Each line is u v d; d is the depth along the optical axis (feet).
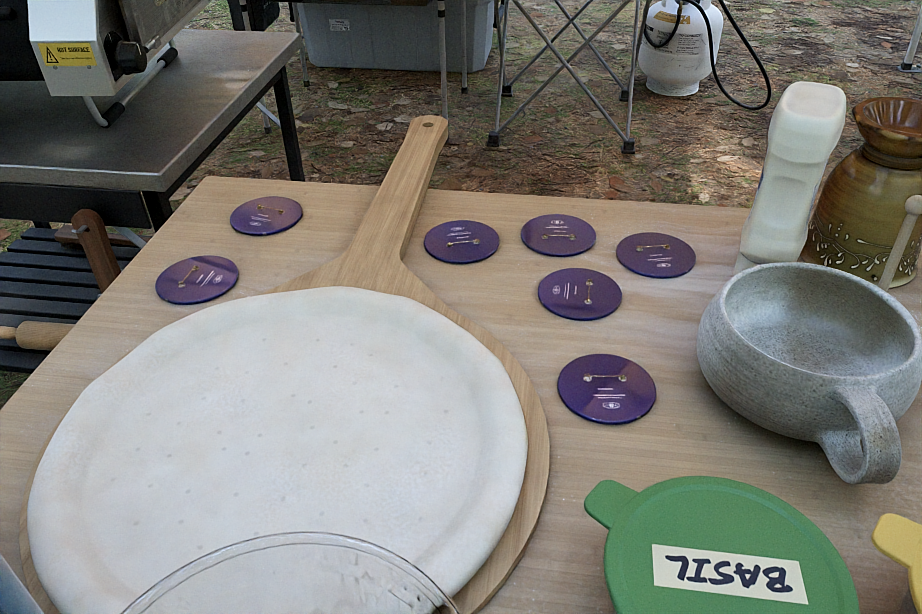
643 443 1.445
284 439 1.411
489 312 1.776
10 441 1.476
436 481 1.329
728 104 9.595
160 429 1.433
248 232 2.059
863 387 1.302
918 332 1.397
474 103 9.753
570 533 1.287
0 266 5.582
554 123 9.220
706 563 1.030
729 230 2.045
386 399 1.490
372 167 8.370
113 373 1.506
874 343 1.569
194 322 1.618
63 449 1.339
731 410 1.510
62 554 1.171
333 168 8.371
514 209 2.153
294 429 1.432
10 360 4.738
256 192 2.257
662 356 1.643
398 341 1.617
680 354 1.647
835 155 8.402
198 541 1.240
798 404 1.334
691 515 1.094
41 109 3.938
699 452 1.425
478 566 1.173
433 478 1.335
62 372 1.633
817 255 1.878
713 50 9.448
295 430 1.430
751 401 1.388
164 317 1.781
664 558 1.037
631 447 1.437
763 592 0.994
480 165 8.367
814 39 11.477
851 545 1.259
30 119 3.837
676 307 1.779
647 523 1.085
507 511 1.240
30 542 1.206
